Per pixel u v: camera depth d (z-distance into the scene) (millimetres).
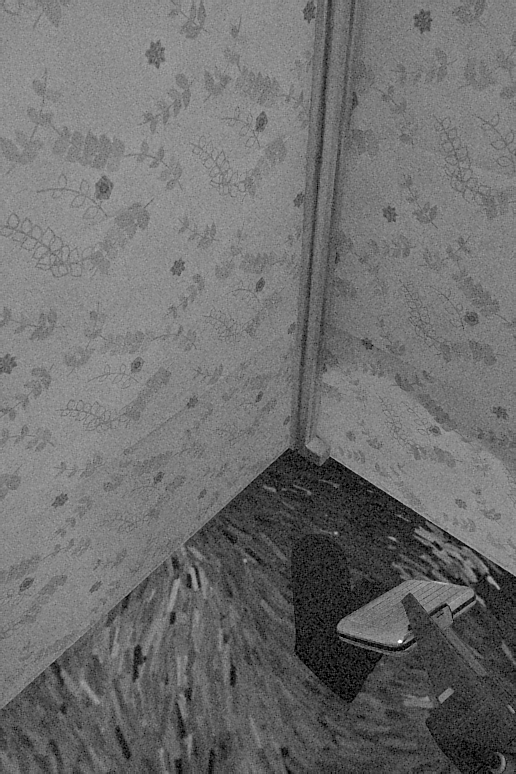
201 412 674
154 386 583
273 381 774
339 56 513
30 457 498
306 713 646
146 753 617
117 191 436
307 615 724
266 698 657
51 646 665
